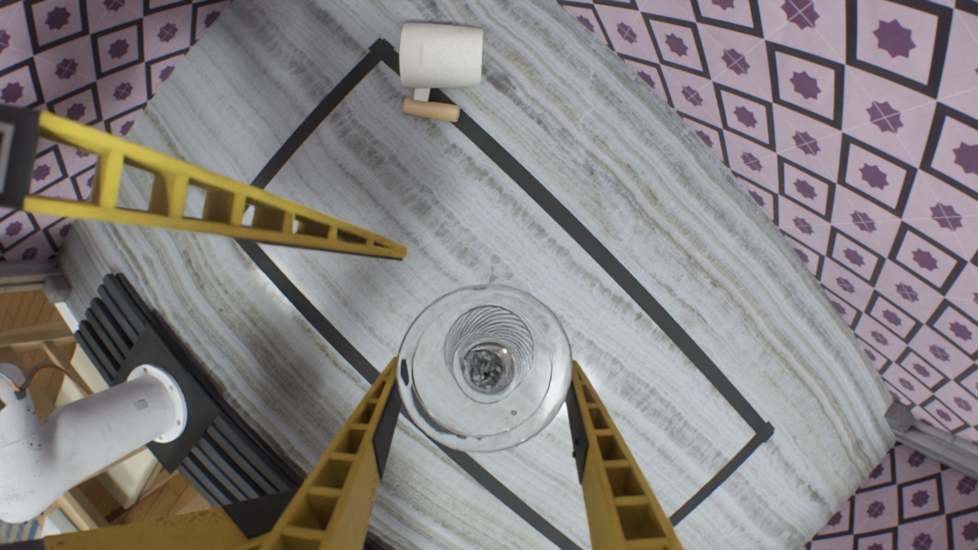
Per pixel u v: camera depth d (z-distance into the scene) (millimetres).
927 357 432
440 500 610
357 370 600
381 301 594
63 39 370
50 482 312
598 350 592
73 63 408
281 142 584
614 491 131
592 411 157
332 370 602
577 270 586
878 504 538
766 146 458
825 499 600
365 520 126
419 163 582
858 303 515
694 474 601
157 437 558
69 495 736
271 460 596
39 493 295
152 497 1451
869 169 336
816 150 387
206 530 109
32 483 290
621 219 581
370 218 588
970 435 421
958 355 368
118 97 519
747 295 583
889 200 338
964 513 388
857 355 584
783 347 586
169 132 586
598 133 574
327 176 585
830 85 307
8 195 53
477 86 574
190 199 591
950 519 403
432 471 608
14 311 1422
